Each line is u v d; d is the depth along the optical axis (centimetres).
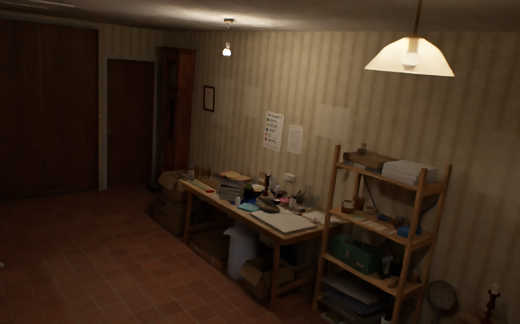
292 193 446.1
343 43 376.1
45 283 379.3
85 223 515.9
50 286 375.4
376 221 335.9
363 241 377.5
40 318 330.6
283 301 385.4
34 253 431.3
